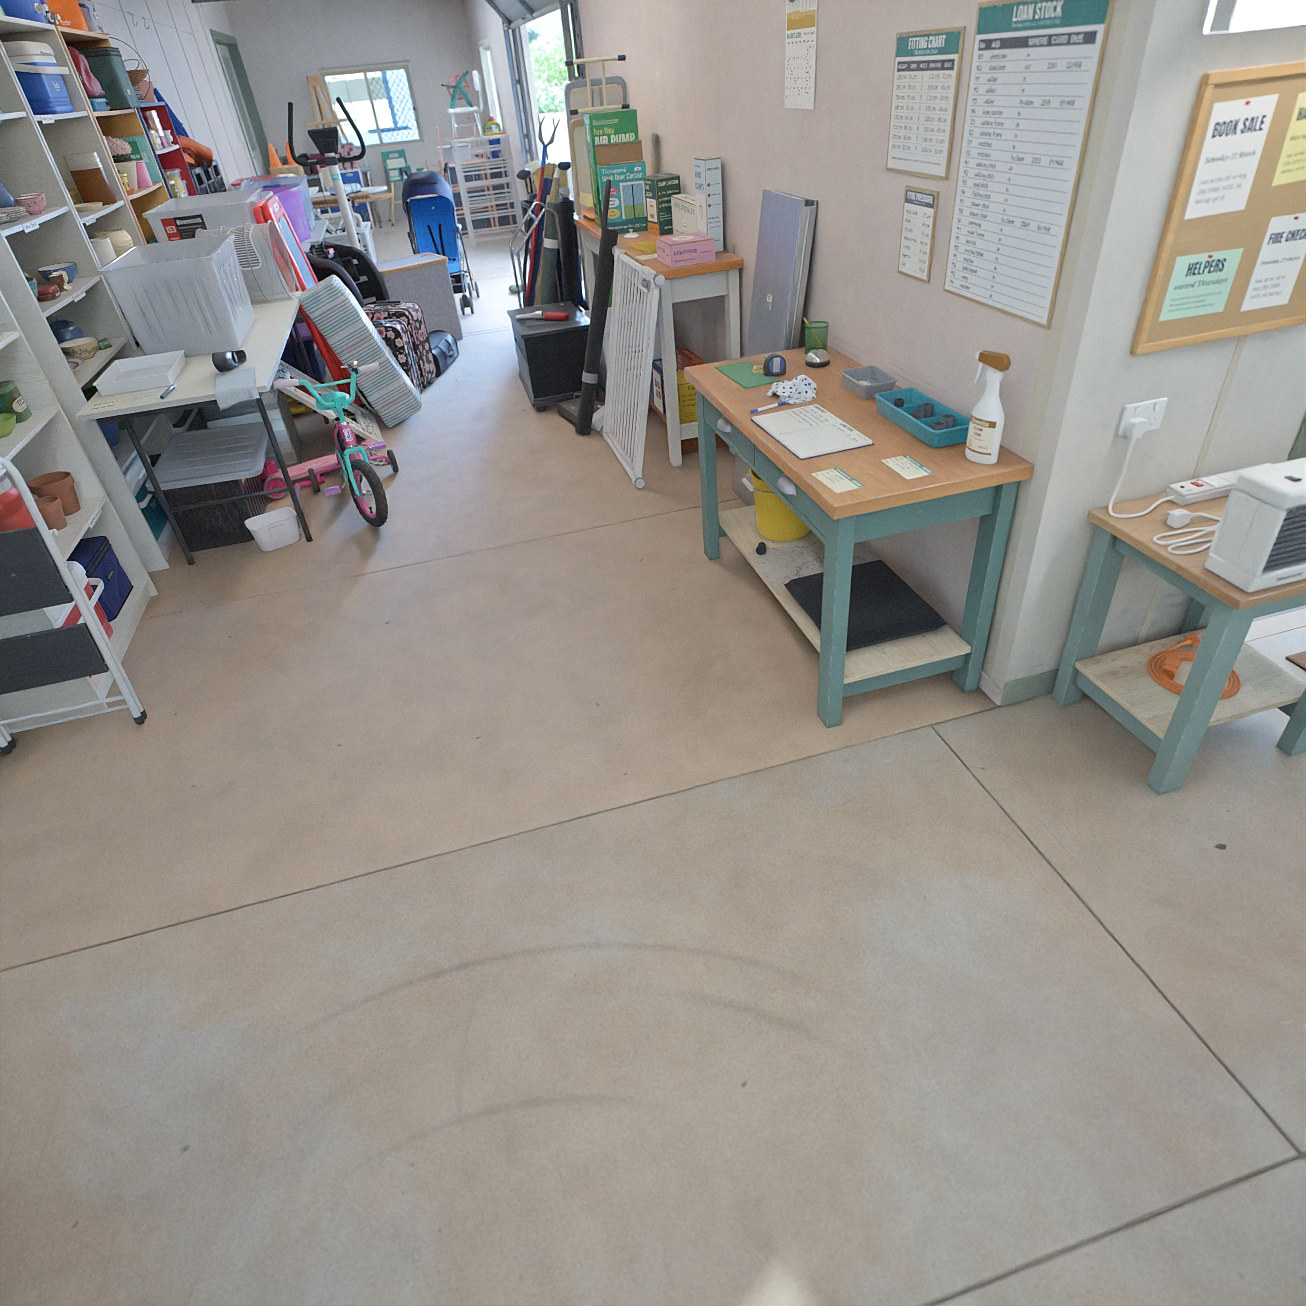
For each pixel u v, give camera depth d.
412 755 2.426
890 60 2.207
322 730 2.556
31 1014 1.827
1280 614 2.633
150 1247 1.434
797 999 1.708
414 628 2.990
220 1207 1.477
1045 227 1.792
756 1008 1.699
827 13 2.454
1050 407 1.912
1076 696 2.356
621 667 2.694
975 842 1.998
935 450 2.114
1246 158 1.631
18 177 3.290
